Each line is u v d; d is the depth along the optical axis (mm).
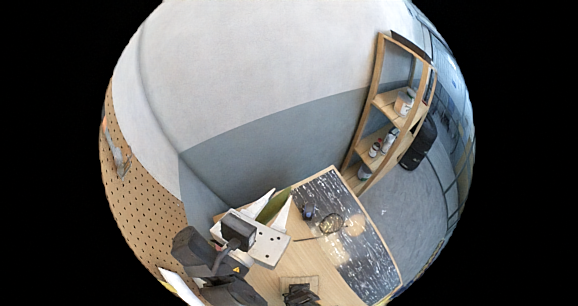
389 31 497
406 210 1214
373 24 448
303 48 476
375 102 801
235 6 253
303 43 459
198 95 425
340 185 656
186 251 93
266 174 950
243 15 295
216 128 556
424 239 740
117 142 91
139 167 188
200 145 567
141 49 121
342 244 480
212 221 586
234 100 513
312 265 433
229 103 511
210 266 100
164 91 332
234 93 494
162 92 328
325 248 479
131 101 176
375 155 1076
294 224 560
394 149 760
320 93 678
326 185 662
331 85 670
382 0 254
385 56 658
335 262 428
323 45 493
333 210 585
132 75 141
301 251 481
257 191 1059
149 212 161
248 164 801
